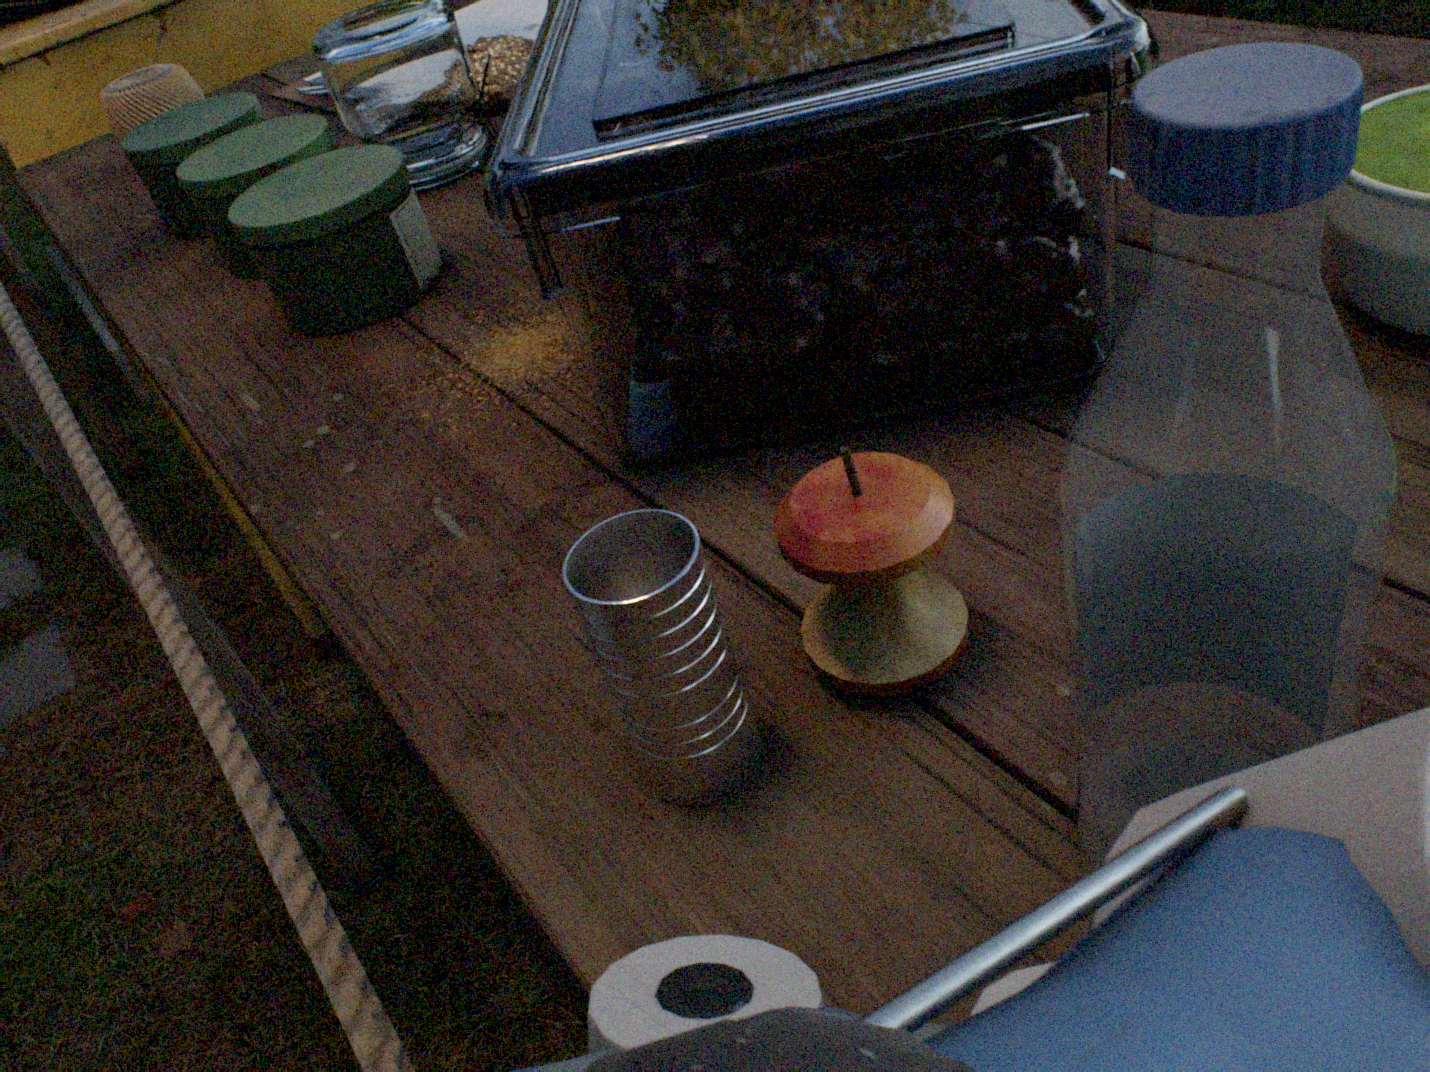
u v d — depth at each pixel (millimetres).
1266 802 80
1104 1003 63
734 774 343
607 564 330
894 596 348
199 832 1573
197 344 698
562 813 356
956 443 456
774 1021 57
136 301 777
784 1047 53
